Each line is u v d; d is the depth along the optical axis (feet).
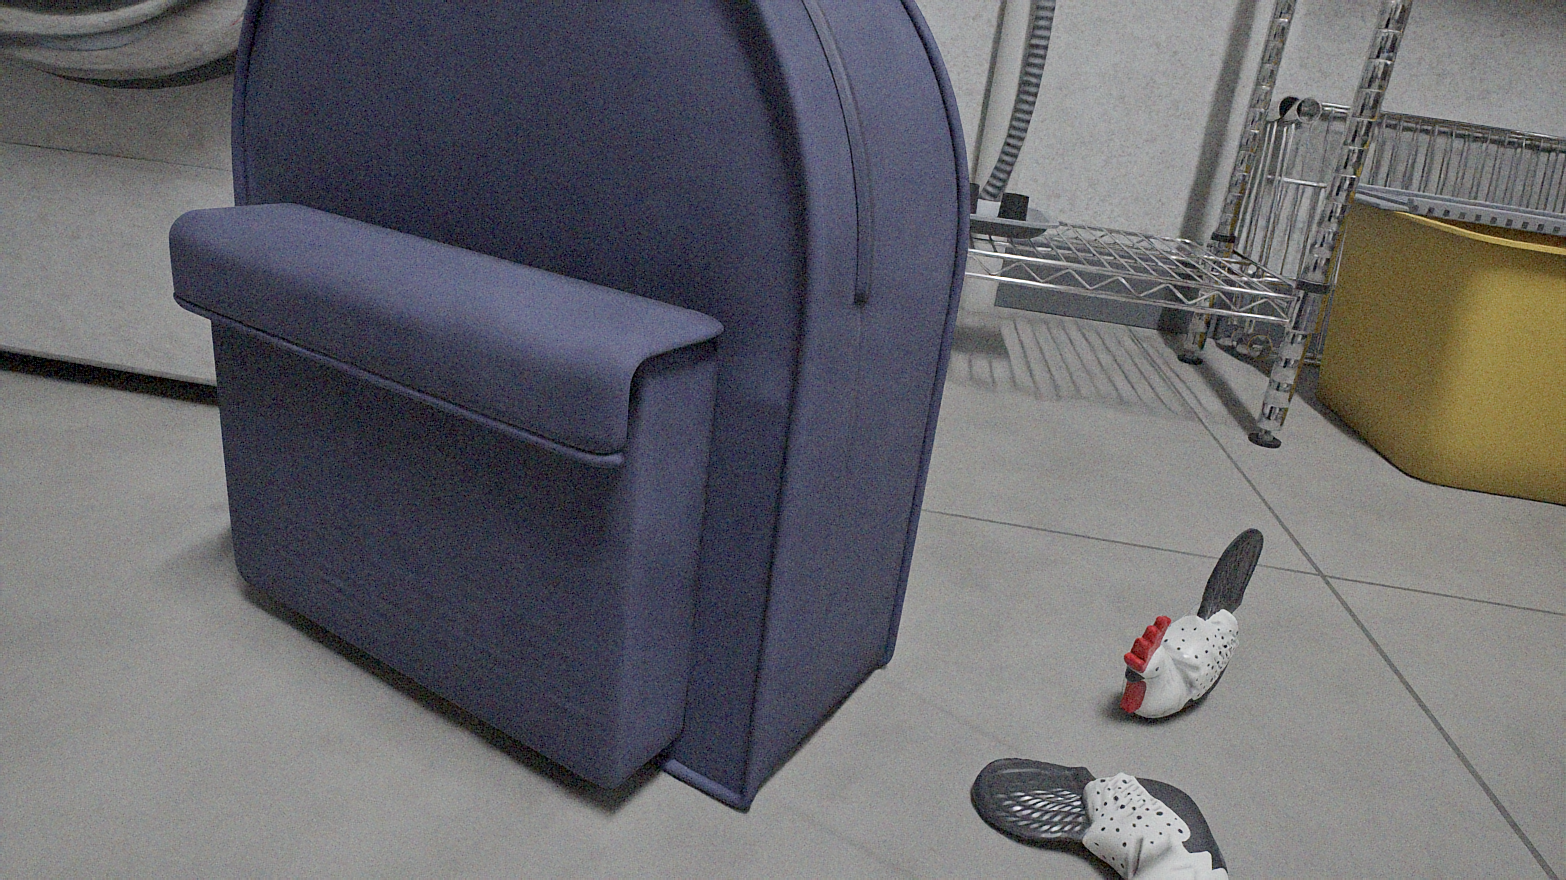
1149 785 1.368
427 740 1.455
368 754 1.411
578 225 1.262
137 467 2.162
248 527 1.617
